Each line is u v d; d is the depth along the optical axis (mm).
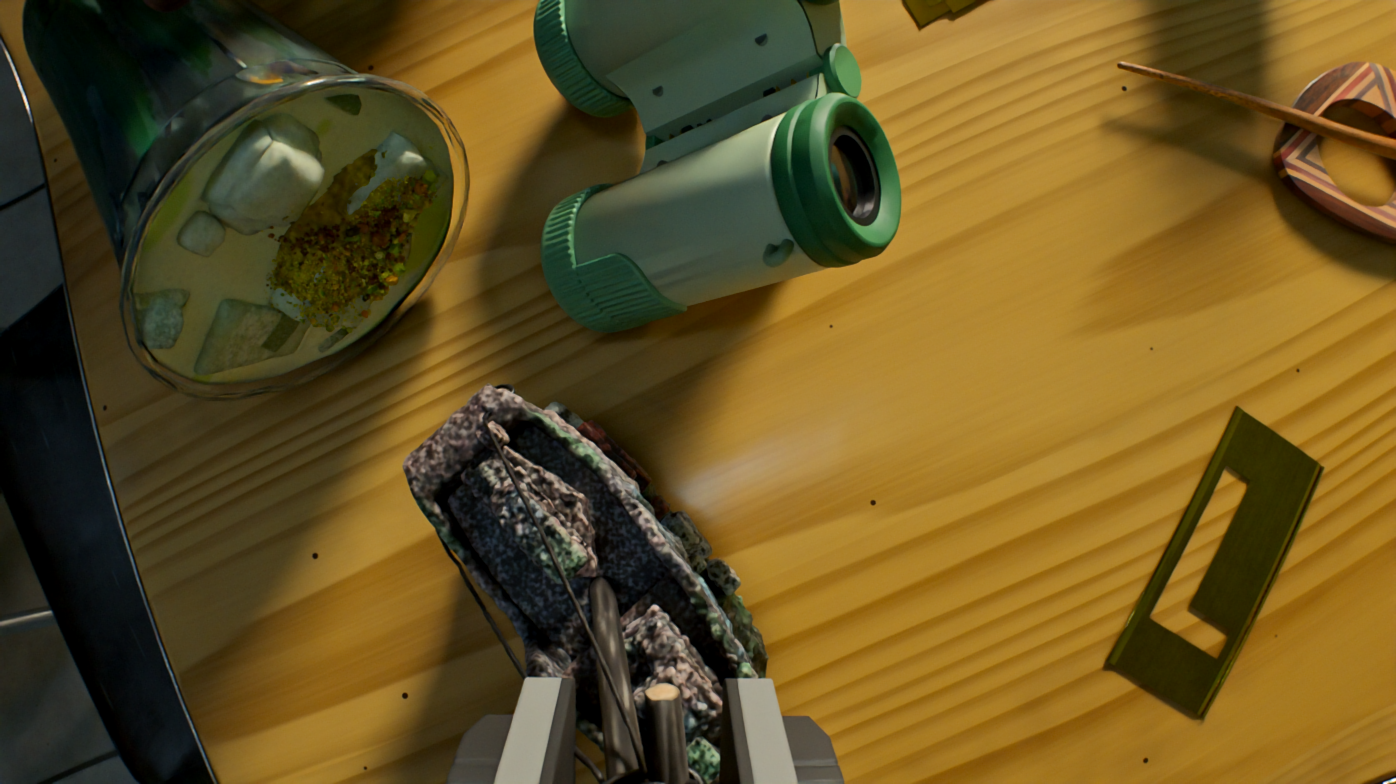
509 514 159
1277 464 238
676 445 246
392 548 245
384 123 200
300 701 241
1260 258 246
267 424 251
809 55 199
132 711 532
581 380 249
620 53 220
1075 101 254
